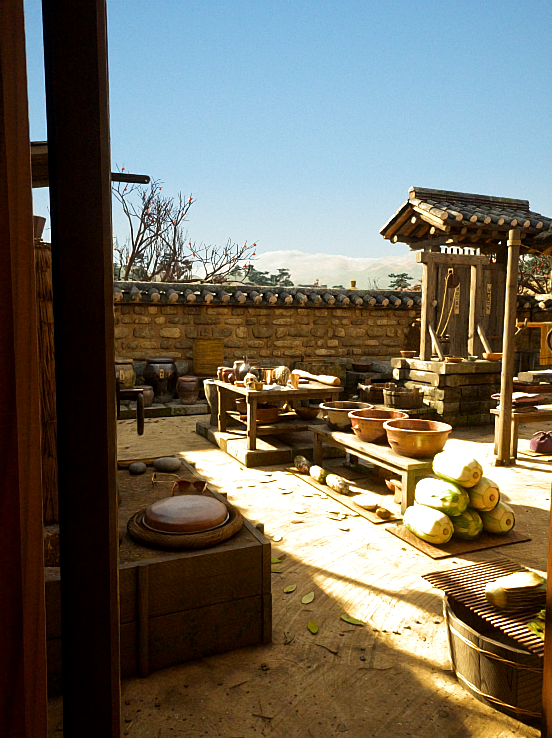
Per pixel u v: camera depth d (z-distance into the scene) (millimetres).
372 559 2651
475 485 2861
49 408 2162
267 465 4355
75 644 304
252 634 1936
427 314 6183
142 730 1547
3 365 157
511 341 4323
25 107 158
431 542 2788
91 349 292
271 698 1677
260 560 1924
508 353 4333
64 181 281
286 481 3925
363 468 4113
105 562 304
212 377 7089
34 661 170
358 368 8129
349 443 3740
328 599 2268
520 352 9790
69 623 302
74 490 296
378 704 1656
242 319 7763
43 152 2777
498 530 2894
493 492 2846
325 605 2220
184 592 1821
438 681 1764
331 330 8337
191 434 5528
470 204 9236
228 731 1544
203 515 1957
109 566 305
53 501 2106
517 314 9827
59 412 293
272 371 4739
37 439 167
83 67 279
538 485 3888
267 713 1614
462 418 5993
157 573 1779
